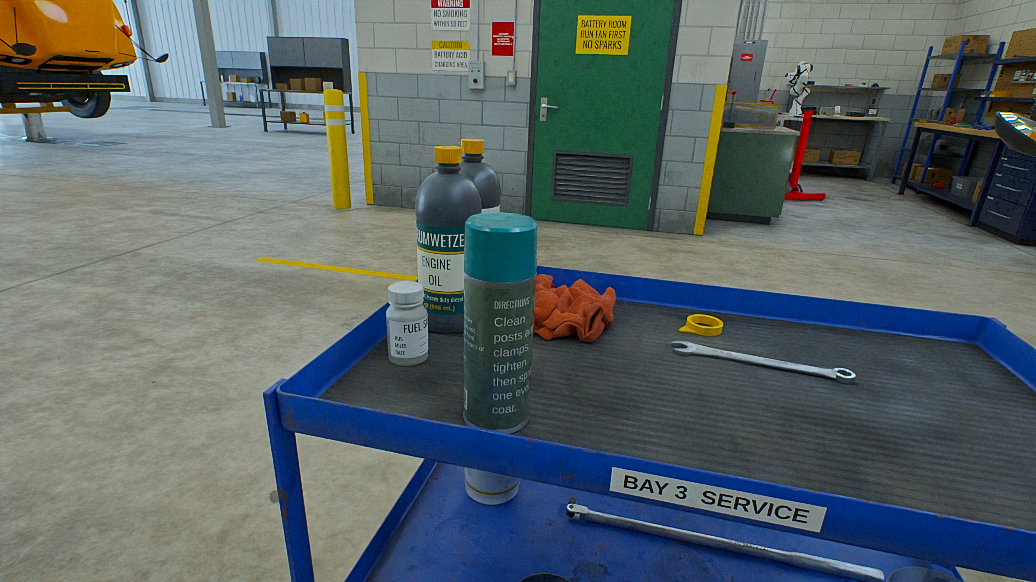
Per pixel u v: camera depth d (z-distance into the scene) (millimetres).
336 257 3762
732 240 4571
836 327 795
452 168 674
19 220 4377
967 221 5635
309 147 9548
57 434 1841
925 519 390
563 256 3972
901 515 393
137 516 1515
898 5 7761
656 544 824
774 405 590
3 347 2396
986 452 524
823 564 780
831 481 477
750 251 4273
